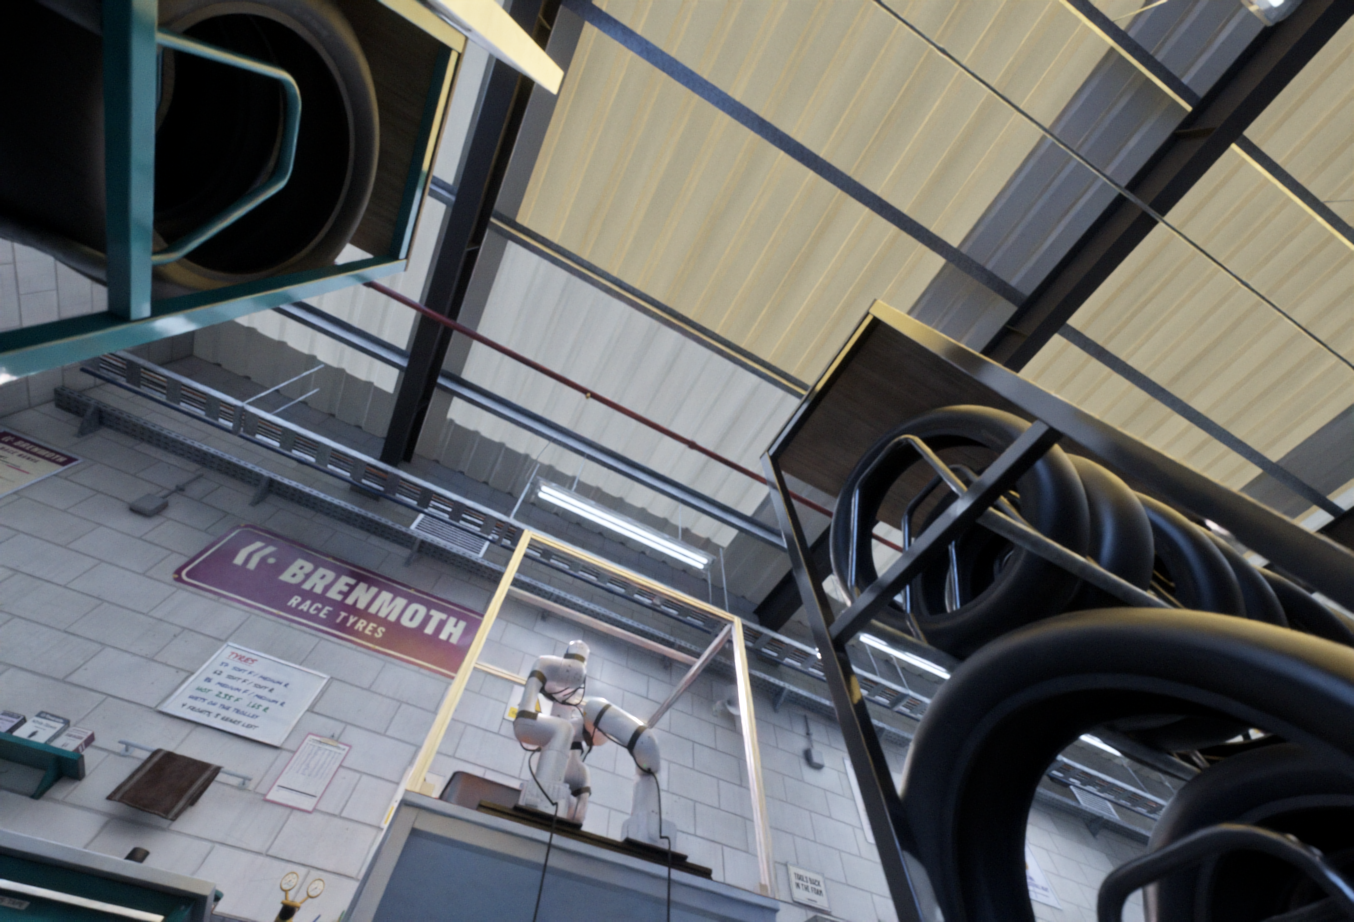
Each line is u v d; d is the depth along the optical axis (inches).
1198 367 156.37
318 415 172.77
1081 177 133.21
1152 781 257.30
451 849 45.65
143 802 79.33
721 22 121.57
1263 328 151.45
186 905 60.25
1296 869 31.19
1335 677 16.38
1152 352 154.68
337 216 43.07
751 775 60.62
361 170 42.38
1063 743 27.09
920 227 139.91
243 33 36.50
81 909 56.48
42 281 114.59
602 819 113.75
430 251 148.33
